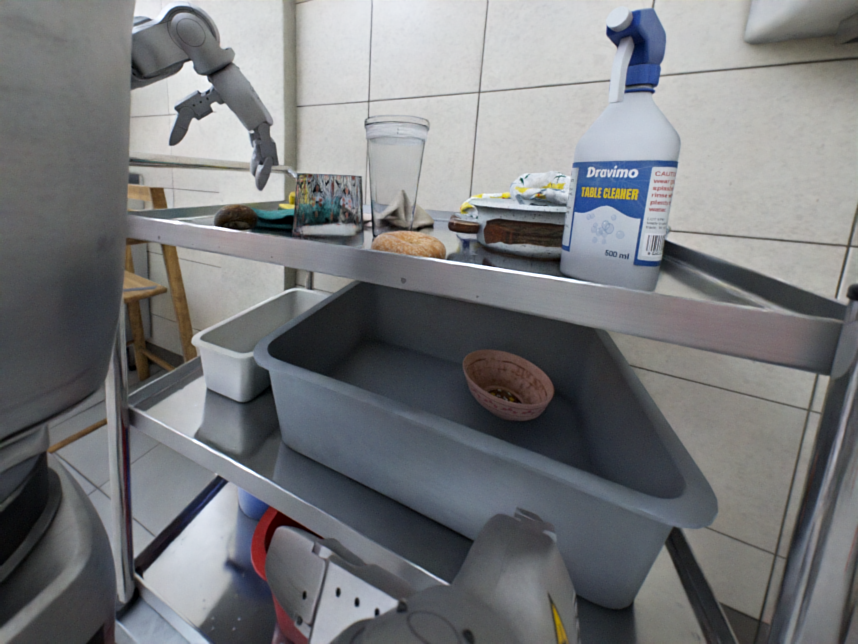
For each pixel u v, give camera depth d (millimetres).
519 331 627
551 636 109
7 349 98
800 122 527
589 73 638
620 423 402
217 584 546
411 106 806
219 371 543
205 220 574
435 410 532
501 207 373
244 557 583
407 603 97
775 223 551
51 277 96
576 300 227
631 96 268
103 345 127
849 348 166
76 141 95
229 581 550
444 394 571
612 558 286
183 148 1221
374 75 842
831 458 171
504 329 638
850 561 167
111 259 113
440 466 343
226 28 976
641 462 344
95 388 132
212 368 549
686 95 581
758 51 538
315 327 569
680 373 627
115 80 106
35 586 131
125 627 504
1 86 81
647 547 274
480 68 725
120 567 507
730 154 564
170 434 457
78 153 96
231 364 525
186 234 398
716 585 641
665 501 258
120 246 119
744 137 555
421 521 367
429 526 363
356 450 393
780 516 589
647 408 363
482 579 121
